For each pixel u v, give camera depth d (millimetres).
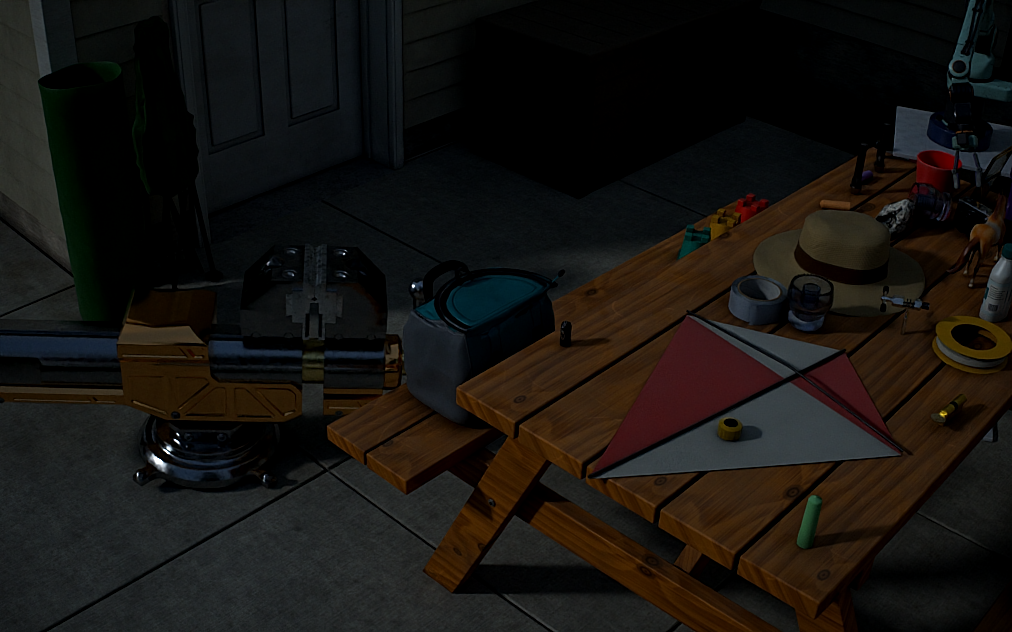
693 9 4418
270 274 2651
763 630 1968
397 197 4201
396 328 3470
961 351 2063
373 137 4399
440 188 4273
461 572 2494
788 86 5290
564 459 1853
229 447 2835
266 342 2769
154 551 2631
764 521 1717
